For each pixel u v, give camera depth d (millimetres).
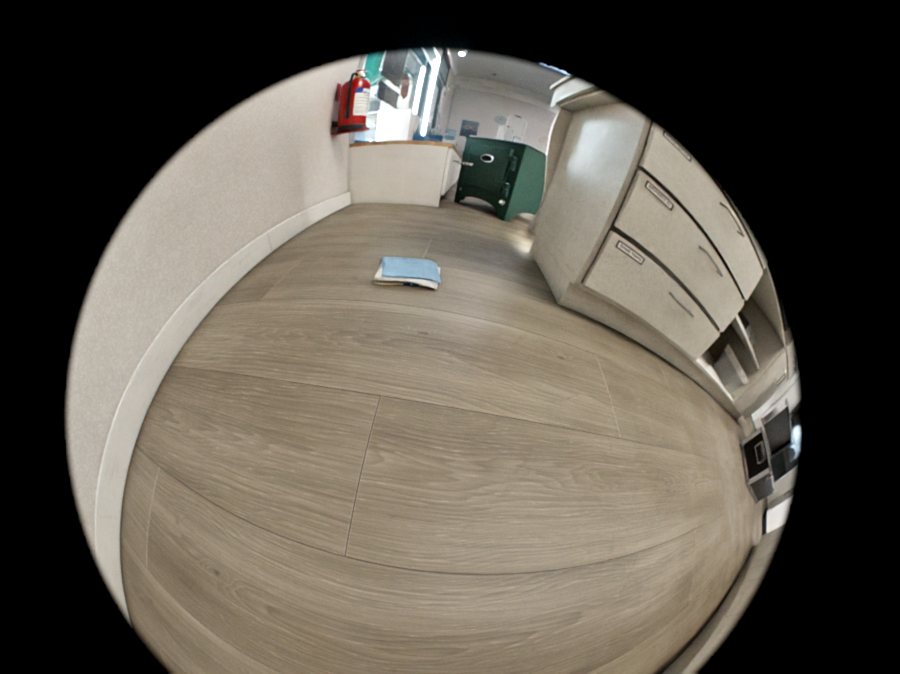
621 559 256
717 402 629
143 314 179
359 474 290
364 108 302
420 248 626
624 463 346
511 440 340
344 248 596
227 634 127
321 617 191
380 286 489
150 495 183
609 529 283
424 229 739
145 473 195
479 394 372
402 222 774
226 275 428
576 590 234
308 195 616
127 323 133
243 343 370
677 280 314
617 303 471
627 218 245
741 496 342
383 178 839
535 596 232
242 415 300
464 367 395
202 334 374
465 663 178
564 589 236
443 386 371
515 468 320
